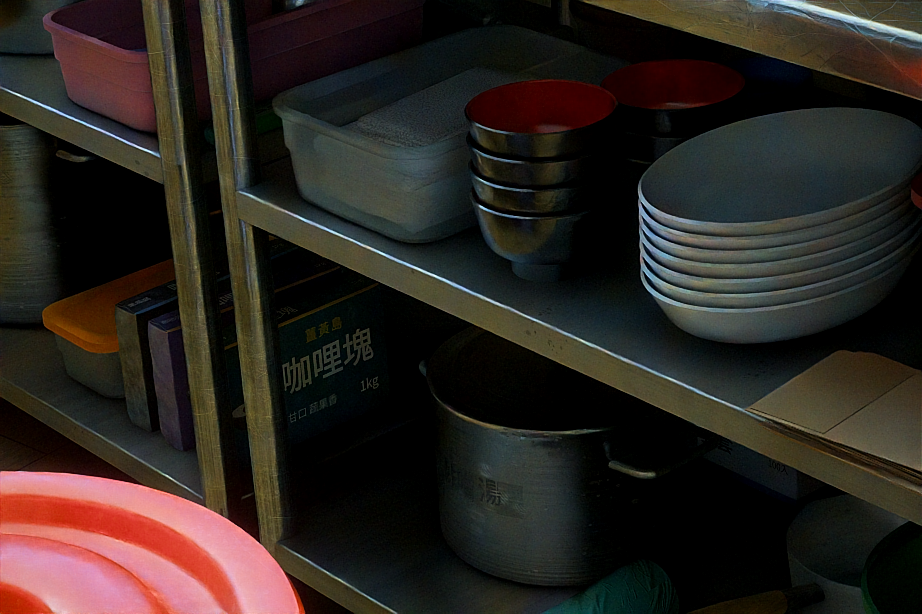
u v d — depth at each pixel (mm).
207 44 2019
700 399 1680
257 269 2103
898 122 1812
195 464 2364
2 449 2661
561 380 2117
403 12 2331
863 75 1411
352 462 2383
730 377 1694
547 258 1826
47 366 2582
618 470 2058
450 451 2122
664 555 2137
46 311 2523
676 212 1760
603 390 2097
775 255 1664
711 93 1960
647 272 1719
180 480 2336
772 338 1707
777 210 1767
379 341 2422
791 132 1836
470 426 2082
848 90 2229
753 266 1664
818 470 1609
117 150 2206
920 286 1810
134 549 1404
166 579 1371
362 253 1948
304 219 2002
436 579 2144
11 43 2421
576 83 1869
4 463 2631
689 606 2078
